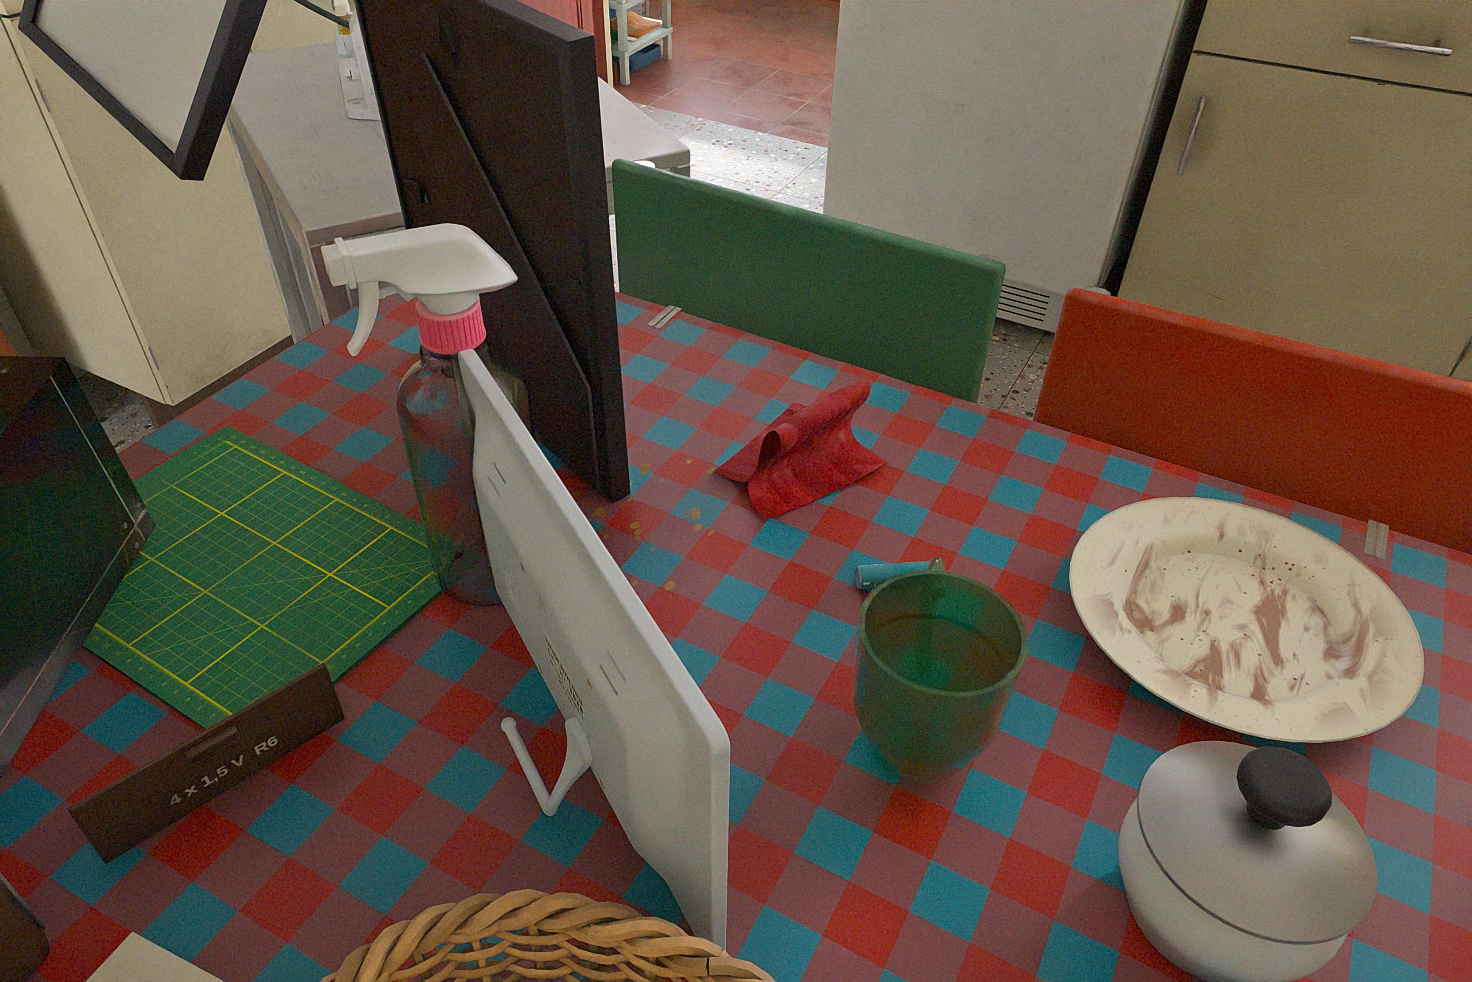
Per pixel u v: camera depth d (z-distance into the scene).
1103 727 0.575
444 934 0.414
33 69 1.477
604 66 3.080
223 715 0.567
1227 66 1.791
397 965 0.408
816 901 0.497
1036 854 0.517
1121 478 0.733
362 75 1.100
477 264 0.510
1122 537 0.665
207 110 0.558
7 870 0.505
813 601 0.641
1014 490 0.722
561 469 0.731
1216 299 2.021
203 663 0.594
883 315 0.917
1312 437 0.787
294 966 0.471
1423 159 1.734
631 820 0.451
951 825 0.528
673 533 0.684
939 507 0.708
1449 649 0.622
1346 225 1.842
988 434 0.769
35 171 1.619
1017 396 2.089
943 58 1.914
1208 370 0.794
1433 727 0.579
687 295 1.020
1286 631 0.622
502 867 0.507
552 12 2.794
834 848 0.517
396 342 0.847
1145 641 0.611
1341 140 1.773
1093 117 1.847
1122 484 0.729
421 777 0.544
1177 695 0.570
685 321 0.878
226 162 1.784
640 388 0.805
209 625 0.615
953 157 2.010
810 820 0.529
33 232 1.729
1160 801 0.458
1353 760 0.562
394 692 0.585
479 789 0.539
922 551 0.675
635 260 1.029
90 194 1.601
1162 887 0.448
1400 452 0.764
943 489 0.722
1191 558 0.666
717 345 0.852
